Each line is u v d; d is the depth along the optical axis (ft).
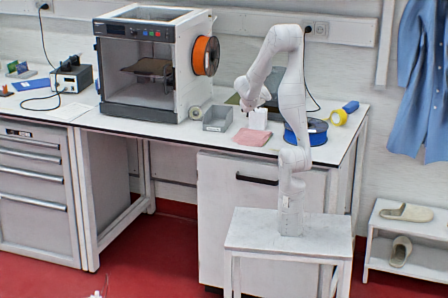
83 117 10.066
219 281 10.216
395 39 10.100
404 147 10.605
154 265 11.412
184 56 9.527
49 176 10.686
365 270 10.809
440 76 9.909
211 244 9.983
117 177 12.021
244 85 7.699
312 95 10.980
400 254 10.936
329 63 10.648
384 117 10.664
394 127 10.370
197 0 11.071
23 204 11.260
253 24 10.608
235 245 7.225
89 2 11.591
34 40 12.675
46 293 10.652
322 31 10.228
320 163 8.561
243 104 8.395
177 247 11.958
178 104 9.595
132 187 13.224
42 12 12.014
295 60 6.993
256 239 7.344
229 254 7.253
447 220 10.525
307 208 9.096
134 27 9.290
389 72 10.339
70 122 9.866
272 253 7.157
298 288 9.701
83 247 10.939
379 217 10.611
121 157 12.050
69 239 11.182
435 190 10.837
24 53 12.891
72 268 11.322
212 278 10.245
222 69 11.413
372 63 10.383
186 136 9.356
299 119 6.988
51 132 10.343
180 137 9.320
